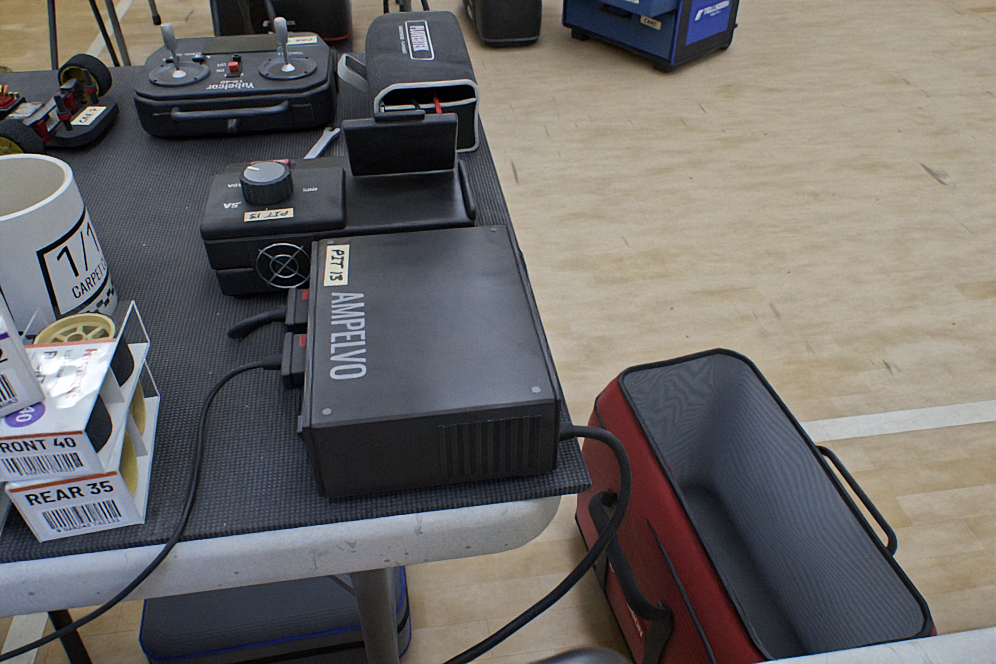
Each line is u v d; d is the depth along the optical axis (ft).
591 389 4.998
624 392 3.368
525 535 1.412
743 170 7.164
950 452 4.607
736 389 3.695
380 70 2.186
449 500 1.334
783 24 10.069
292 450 1.419
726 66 9.014
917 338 5.385
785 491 3.445
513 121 7.917
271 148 2.299
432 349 1.324
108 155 2.264
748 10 10.472
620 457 1.415
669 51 8.608
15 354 1.108
